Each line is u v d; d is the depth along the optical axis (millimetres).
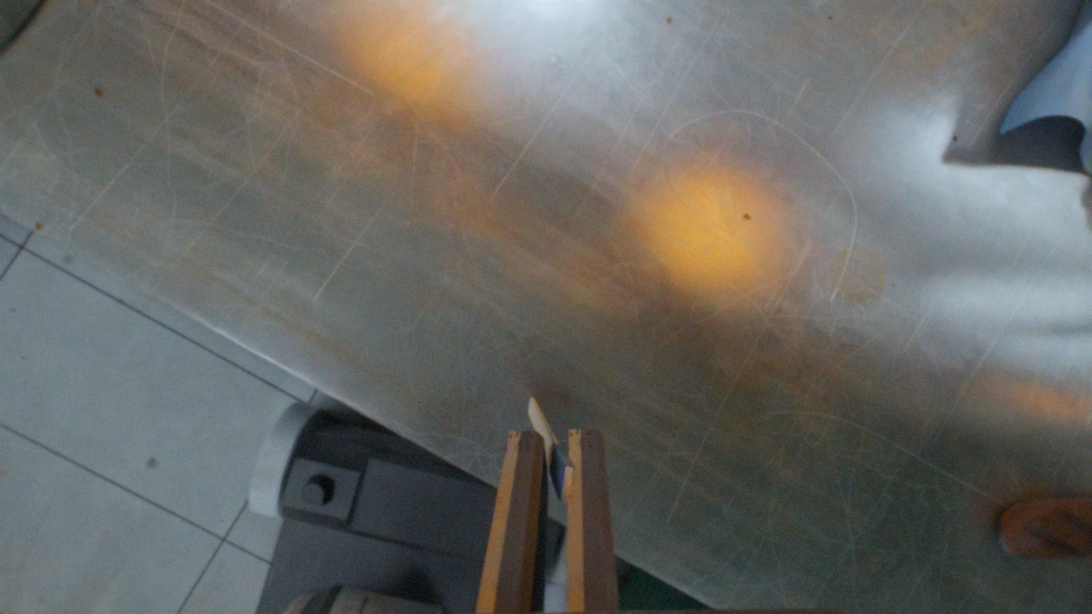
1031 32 279
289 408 958
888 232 268
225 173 230
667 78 255
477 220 243
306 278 234
